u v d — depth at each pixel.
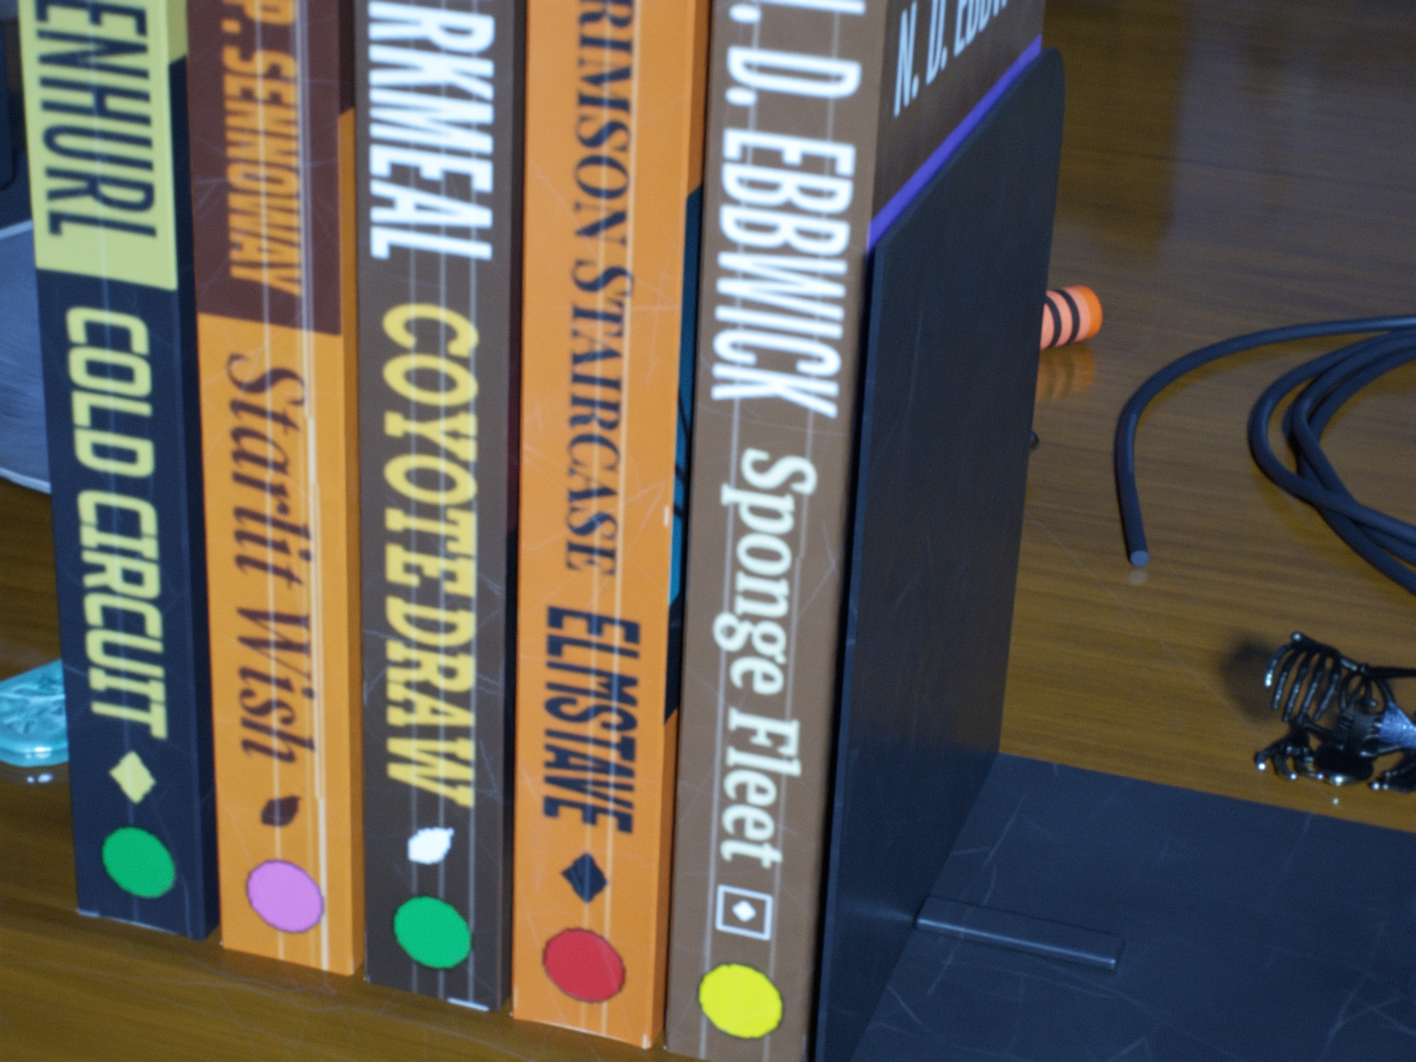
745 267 0.370
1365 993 0.449
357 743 0.428
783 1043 0.421
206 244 0.395
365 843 0.430
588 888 0.421
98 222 0.400
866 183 0.360
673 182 0.368
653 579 0.394
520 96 0.374
